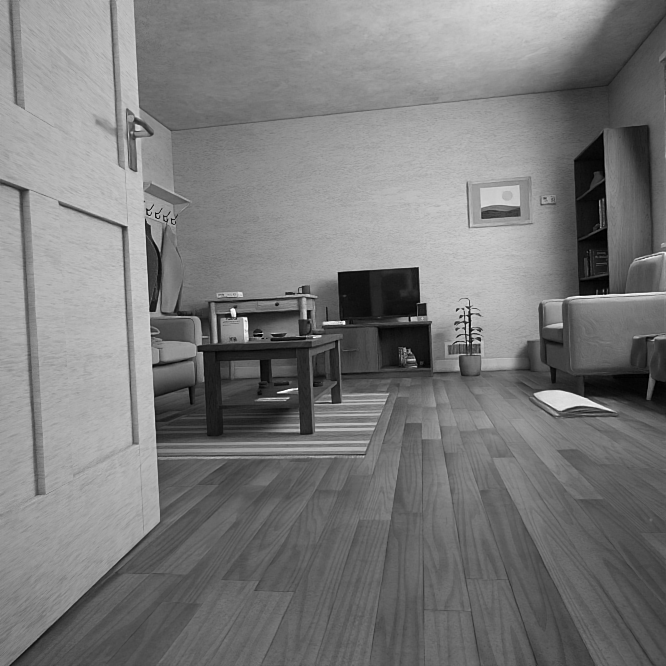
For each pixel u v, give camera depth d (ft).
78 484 3.542
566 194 15.892
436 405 10.506
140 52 12.534
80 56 3.903
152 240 15.260
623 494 5.044
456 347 16.522
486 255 16.266
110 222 4.243
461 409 9.936
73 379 3.622
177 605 3.407
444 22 11.854
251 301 15.754
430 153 16.448
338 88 14.984
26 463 3.100
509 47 13.111
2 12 3.070
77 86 3.843
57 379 3.363
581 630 2.943
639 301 10.319
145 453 4.580
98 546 3.756
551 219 15.969
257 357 8.418
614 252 13.178
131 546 4.250
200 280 17.621
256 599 3.436
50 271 3.341
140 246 4.669
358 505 5.079
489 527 4.414
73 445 3.586
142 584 3.709
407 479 5.819
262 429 8.821
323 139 16.925
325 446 7.426
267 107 16.075
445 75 14.482
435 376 15.490
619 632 2.909
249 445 7.703
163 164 17.029
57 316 3.393
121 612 3.354
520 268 16.128
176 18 11.222
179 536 4.529
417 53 13.197
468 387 12.861
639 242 13.090
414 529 4.446
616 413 8.705
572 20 12.017
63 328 3.453
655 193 12.882
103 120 4.205
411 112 16.507
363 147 16.745
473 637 2.926
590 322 10.437
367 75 14.265
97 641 3.053
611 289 13.206
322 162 16.945
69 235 3.653
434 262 16.498
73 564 3.444
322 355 17.073
